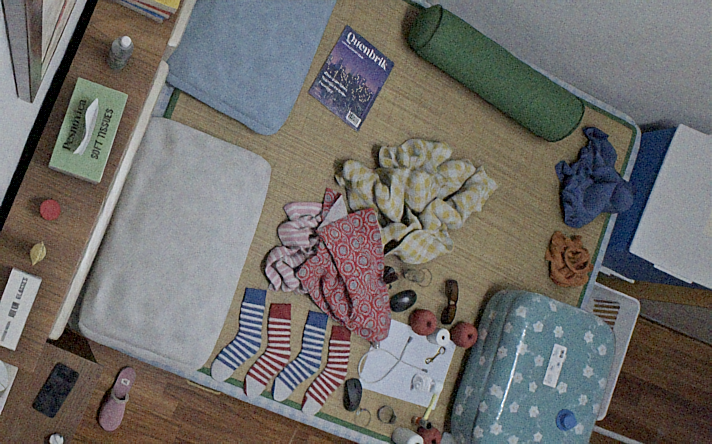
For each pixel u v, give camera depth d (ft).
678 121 6.011
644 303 6.745
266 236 5.833
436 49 5.521
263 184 5.576
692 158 5.773
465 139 5.877
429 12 5.528
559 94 5.382
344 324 5.763
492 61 5.388
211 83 5.621
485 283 5.819
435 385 5.614
